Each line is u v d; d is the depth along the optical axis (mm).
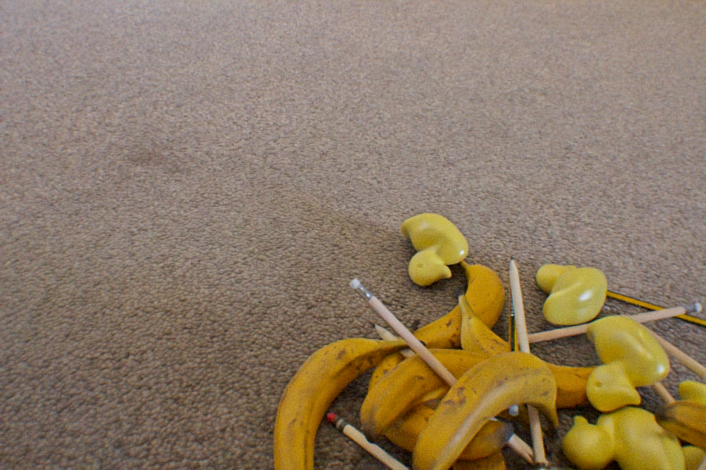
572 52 1170
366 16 1302
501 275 660
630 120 954
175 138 874
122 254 671
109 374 542
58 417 506
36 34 1173
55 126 892
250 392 531
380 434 424
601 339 512
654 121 953
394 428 464
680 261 686
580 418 499
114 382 536
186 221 721
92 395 524
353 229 717
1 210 729
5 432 494
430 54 1145
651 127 937
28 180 780
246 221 724
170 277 644
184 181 788
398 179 804
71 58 1087
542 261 680
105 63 1074
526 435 504
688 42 1228
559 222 738
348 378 515
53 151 837
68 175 792
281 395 529
